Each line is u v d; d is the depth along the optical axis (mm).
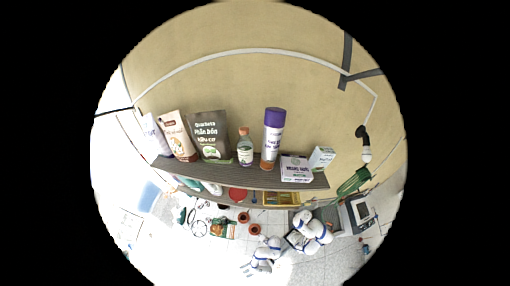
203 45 137
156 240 819
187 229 709
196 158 412
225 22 79
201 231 723
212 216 871
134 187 936
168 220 1253
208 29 92
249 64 194
